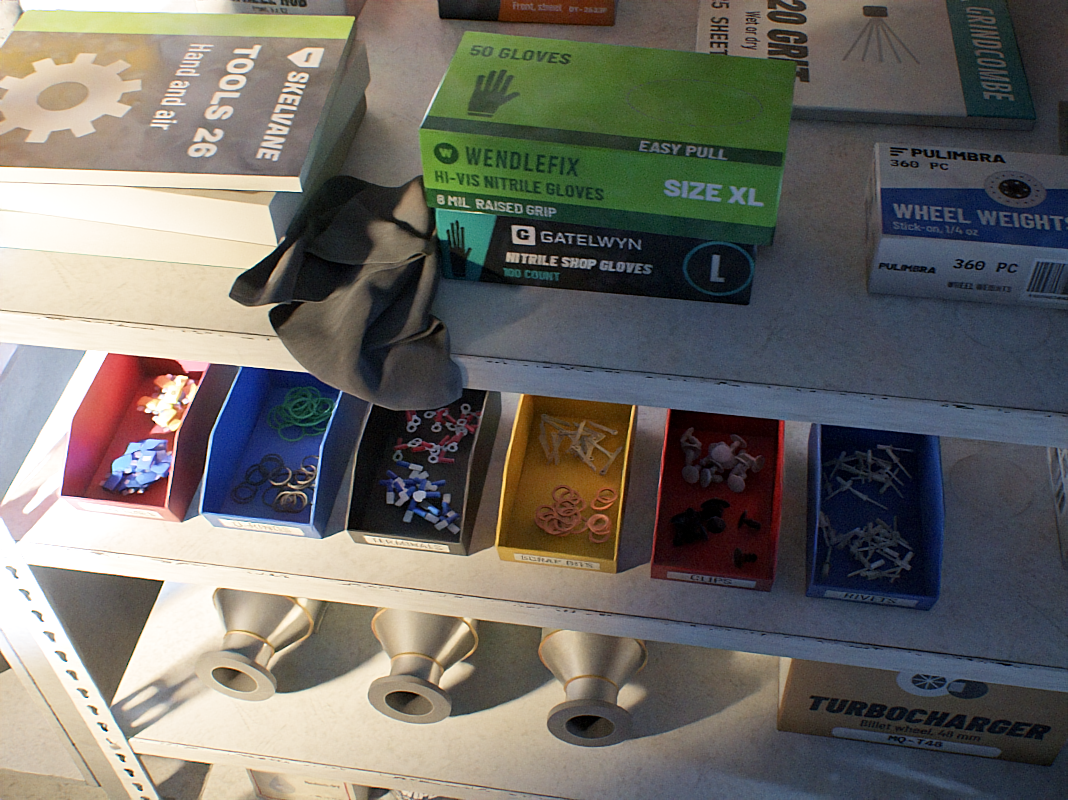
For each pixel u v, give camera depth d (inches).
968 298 34.75
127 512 45.22
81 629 63.80
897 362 33.41
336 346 34.32
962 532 44.17
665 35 44.73
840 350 33.78
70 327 35.73
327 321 35.06
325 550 44.50
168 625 60.16
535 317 35.02
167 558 44.52
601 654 53.52
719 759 54.60
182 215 35.08
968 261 33.81
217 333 34.95
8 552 45.44
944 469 46.12
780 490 41.75
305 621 56.75
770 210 31.76
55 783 73.63
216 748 55.72
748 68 33.78
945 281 34.45
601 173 32.06
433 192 33.76
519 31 45.20
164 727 56.49
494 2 45.06
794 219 37.57
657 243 33.86
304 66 37.64
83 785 73.49
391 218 36.78
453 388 34.56
